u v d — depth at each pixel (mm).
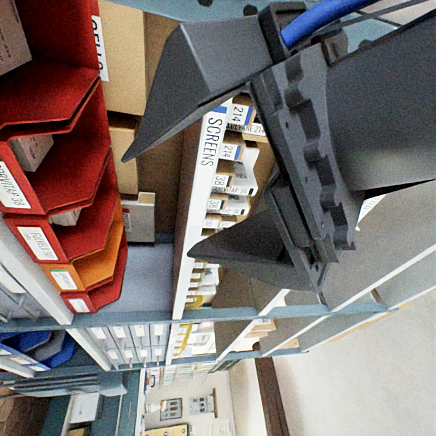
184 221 448
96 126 511
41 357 1065
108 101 490
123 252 847
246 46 91
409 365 1228
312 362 2009
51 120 302
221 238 153
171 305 811
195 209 363
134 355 1140
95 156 493
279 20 104
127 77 460
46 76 373
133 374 2208
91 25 385
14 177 319
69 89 362
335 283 870
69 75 393
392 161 80
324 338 1317
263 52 101
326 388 1824
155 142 110
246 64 91
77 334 747
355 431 1538
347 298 810
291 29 88
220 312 797
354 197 106
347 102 80
